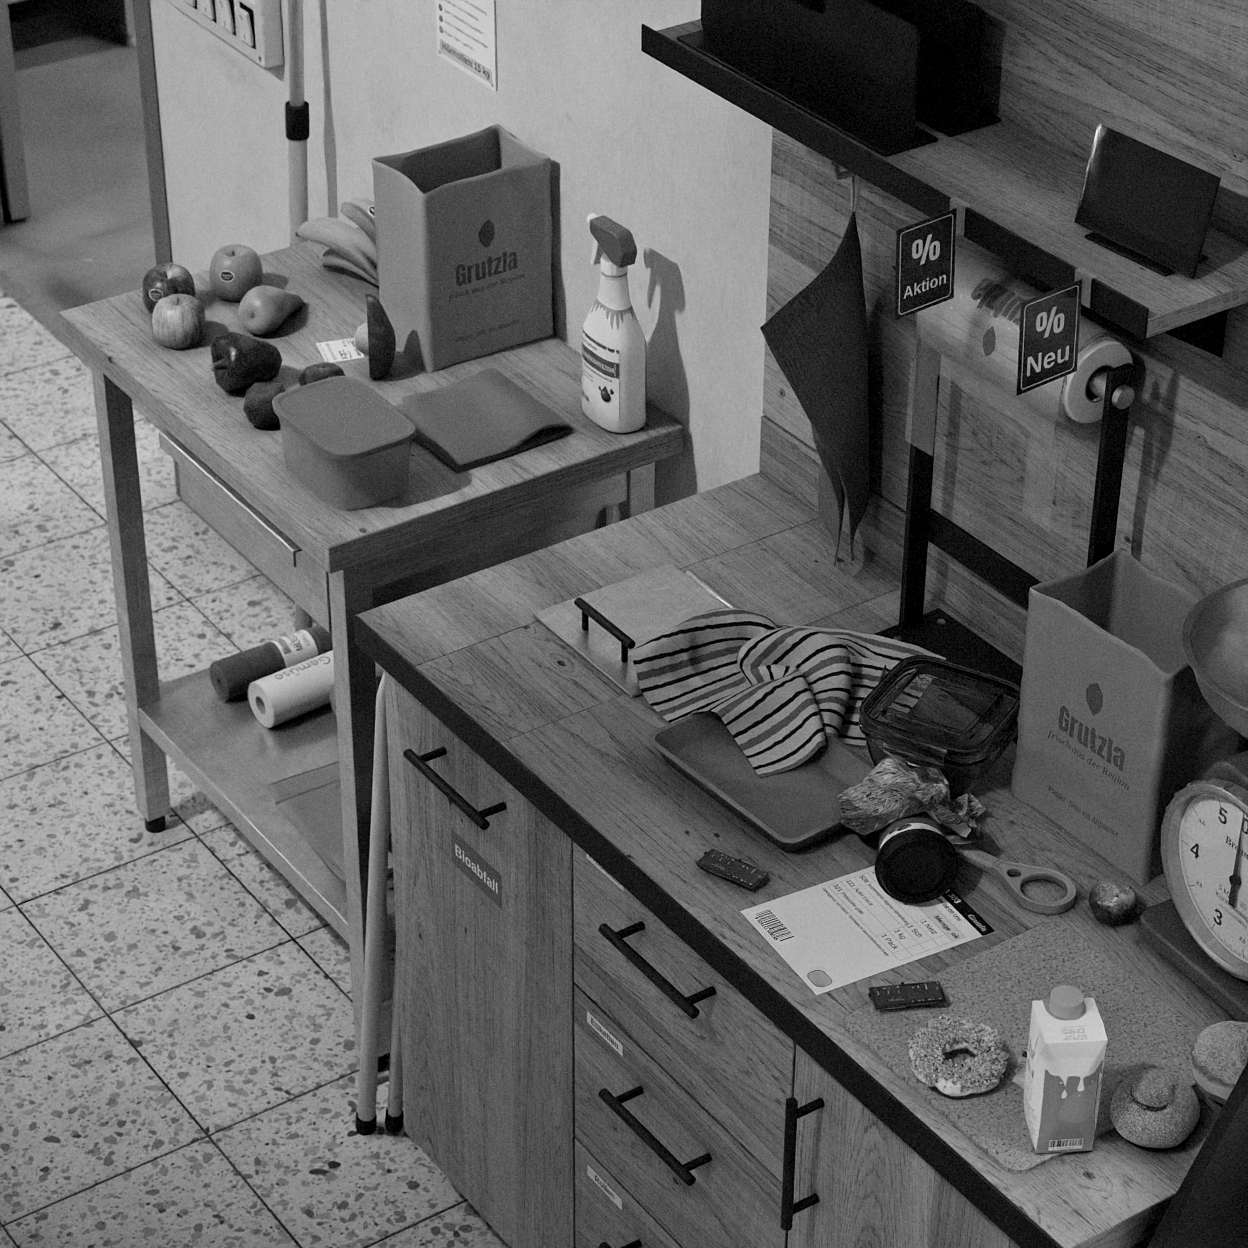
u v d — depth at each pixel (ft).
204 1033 14.280
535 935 11.522
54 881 15.224
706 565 12.098
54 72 23.450
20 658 16.858
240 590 17.430
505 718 11.230
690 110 12.420
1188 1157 9.323
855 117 10.649
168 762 16.054
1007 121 10.649
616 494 13.223
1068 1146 9.295
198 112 16.375
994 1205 9.236
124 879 15.236
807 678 11.231
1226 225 9.914
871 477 12.035
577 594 11.923
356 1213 13.305
